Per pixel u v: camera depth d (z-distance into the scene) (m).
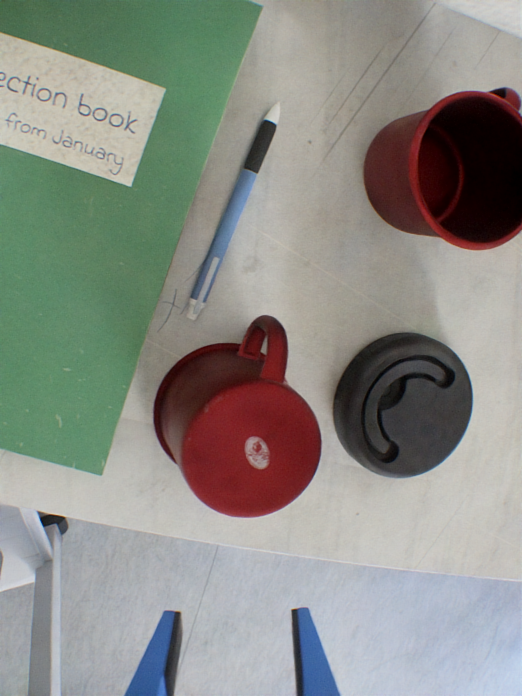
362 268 0.435
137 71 0.362
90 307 0.383
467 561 0.507
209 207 0.404
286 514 0.458
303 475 0.364
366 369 0.427
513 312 0.471
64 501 0.419
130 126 0.368
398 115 0.421
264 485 0.362
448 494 0.488
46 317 0.378
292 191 0.414
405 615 1.554
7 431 0.385
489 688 1.692
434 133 0.425
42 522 1.260
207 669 1.452
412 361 0.432
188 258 0.407
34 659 0.833
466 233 0.394
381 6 0.403
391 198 0.388
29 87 0.350
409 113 0.422
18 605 1.314
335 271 0.431
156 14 0.358
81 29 0.350
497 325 0.469
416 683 1.616
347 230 0.428
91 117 0.361
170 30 0.362
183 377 0.400
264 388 0.349
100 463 0.403
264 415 0.353
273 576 1.440
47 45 0.347
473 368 0.471
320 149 0.413
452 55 0.421
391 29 0.408
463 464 0.486
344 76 0.407
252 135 0.401
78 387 0.391
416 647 1.587
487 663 1.666
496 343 0.472
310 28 0.396
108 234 0.377
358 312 0.441
